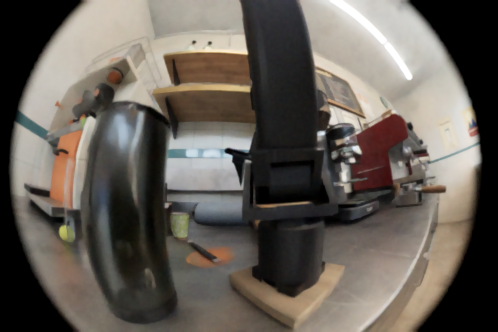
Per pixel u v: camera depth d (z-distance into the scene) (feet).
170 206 1.166
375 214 0.950
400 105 4.481
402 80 2.955
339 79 3.441
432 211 0.283
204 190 1.820
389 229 0.482
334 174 1.418
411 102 3.413
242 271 0.382
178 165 1.987
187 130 2.131
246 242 0.843
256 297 0.243
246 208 0.339
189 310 0.198
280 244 0.281
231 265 0.505
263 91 0.279
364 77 4.352
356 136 2.276
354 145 1.123
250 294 0.263
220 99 1.679
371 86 4.673
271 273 0.277
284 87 0.269
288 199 0.398
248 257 0.594
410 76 2.197
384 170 1.609
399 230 0.396
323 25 2.442
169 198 1.856
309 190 0.371
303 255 0.259
